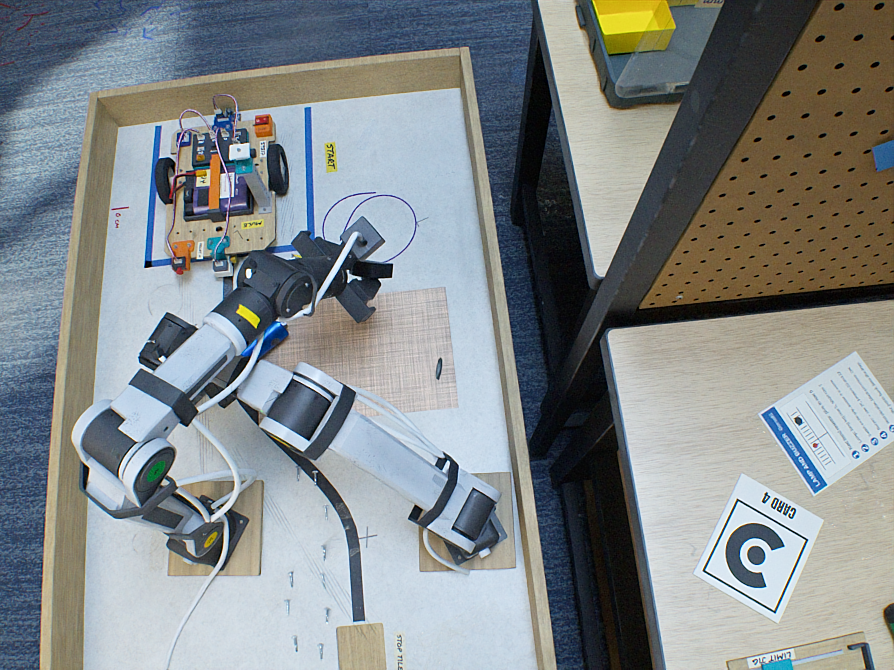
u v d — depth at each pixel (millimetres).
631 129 876
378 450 823
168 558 1057
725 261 673
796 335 775
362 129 1341
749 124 461
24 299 1806
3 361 1745
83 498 1089
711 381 758
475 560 1047
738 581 681
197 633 1028
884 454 724
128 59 2087
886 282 774
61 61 2097
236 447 1129
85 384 1140
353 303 939
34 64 2098
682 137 489
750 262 681
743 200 559
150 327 1207
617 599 1075
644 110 887
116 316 1216
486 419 1136
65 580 1001
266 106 1361
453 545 948
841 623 665
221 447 777
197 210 1199
